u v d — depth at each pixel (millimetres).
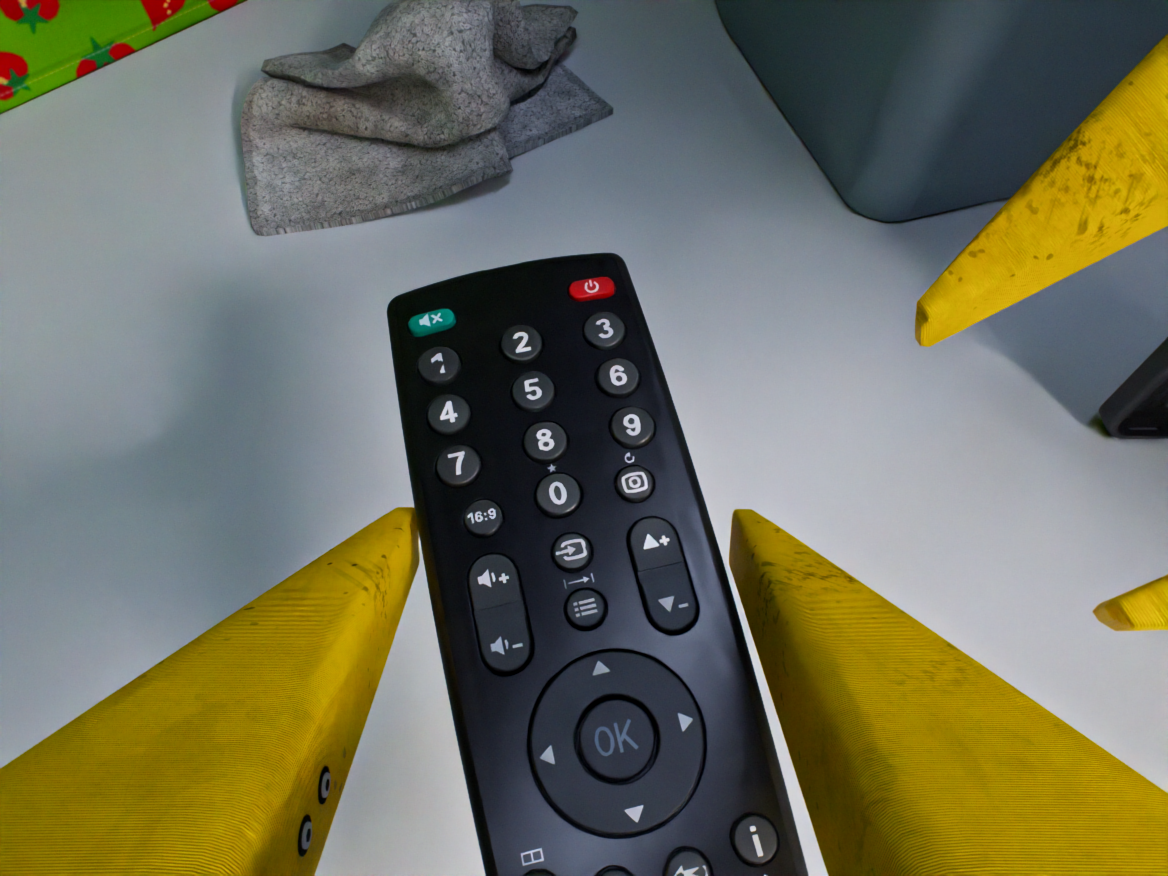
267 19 472
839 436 344
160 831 85
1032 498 333
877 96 367
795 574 144
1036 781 94
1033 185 141
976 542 321
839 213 413
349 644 124
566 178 417
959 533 323
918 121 357
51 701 274
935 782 94
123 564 300
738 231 403
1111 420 338
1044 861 83
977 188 405
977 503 330
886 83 359
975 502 330
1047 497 333
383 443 331
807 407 350
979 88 341
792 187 421
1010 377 364
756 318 375
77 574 297
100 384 339
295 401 339
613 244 394
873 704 108
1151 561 320
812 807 114
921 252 401
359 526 312
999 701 109
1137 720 288
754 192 418
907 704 108
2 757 265
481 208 403
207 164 409
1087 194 137
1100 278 398
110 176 401
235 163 410
